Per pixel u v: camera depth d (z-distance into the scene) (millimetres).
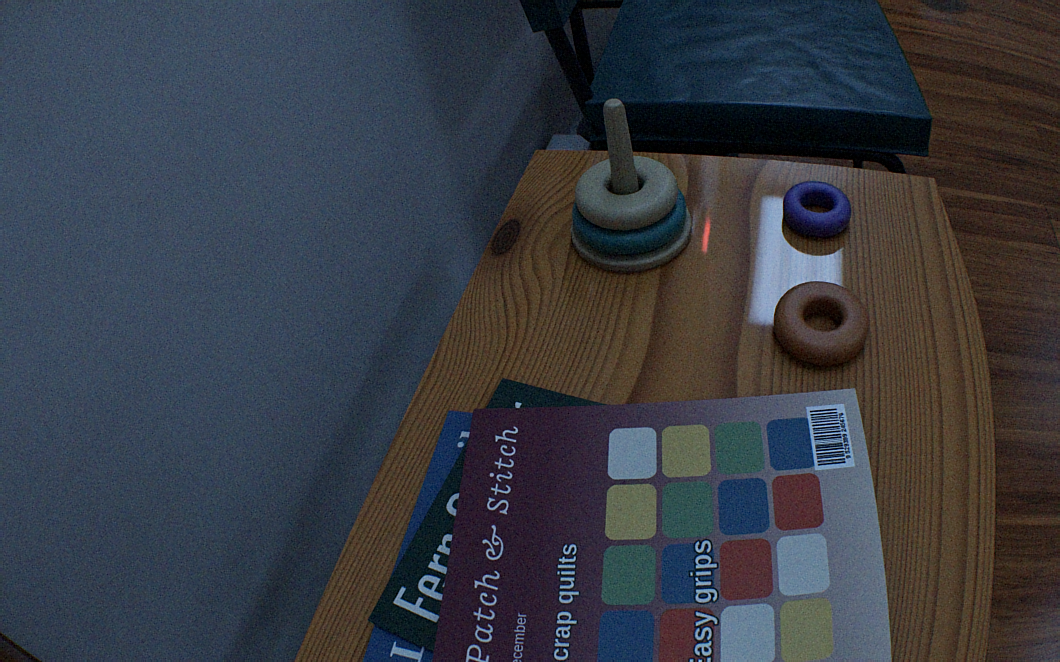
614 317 546
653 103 754
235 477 578
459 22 884
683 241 573
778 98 715
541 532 421
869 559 357
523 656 367
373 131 735
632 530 410
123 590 440
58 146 361
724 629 354
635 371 507
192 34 461
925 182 581
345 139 688
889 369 458
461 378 535
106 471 432
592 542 410
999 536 745
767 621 351
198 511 531
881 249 536
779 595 359
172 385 499
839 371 467
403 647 391
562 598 388
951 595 336
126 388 451
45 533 368
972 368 439
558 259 603
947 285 495
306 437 679
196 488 529
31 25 304
